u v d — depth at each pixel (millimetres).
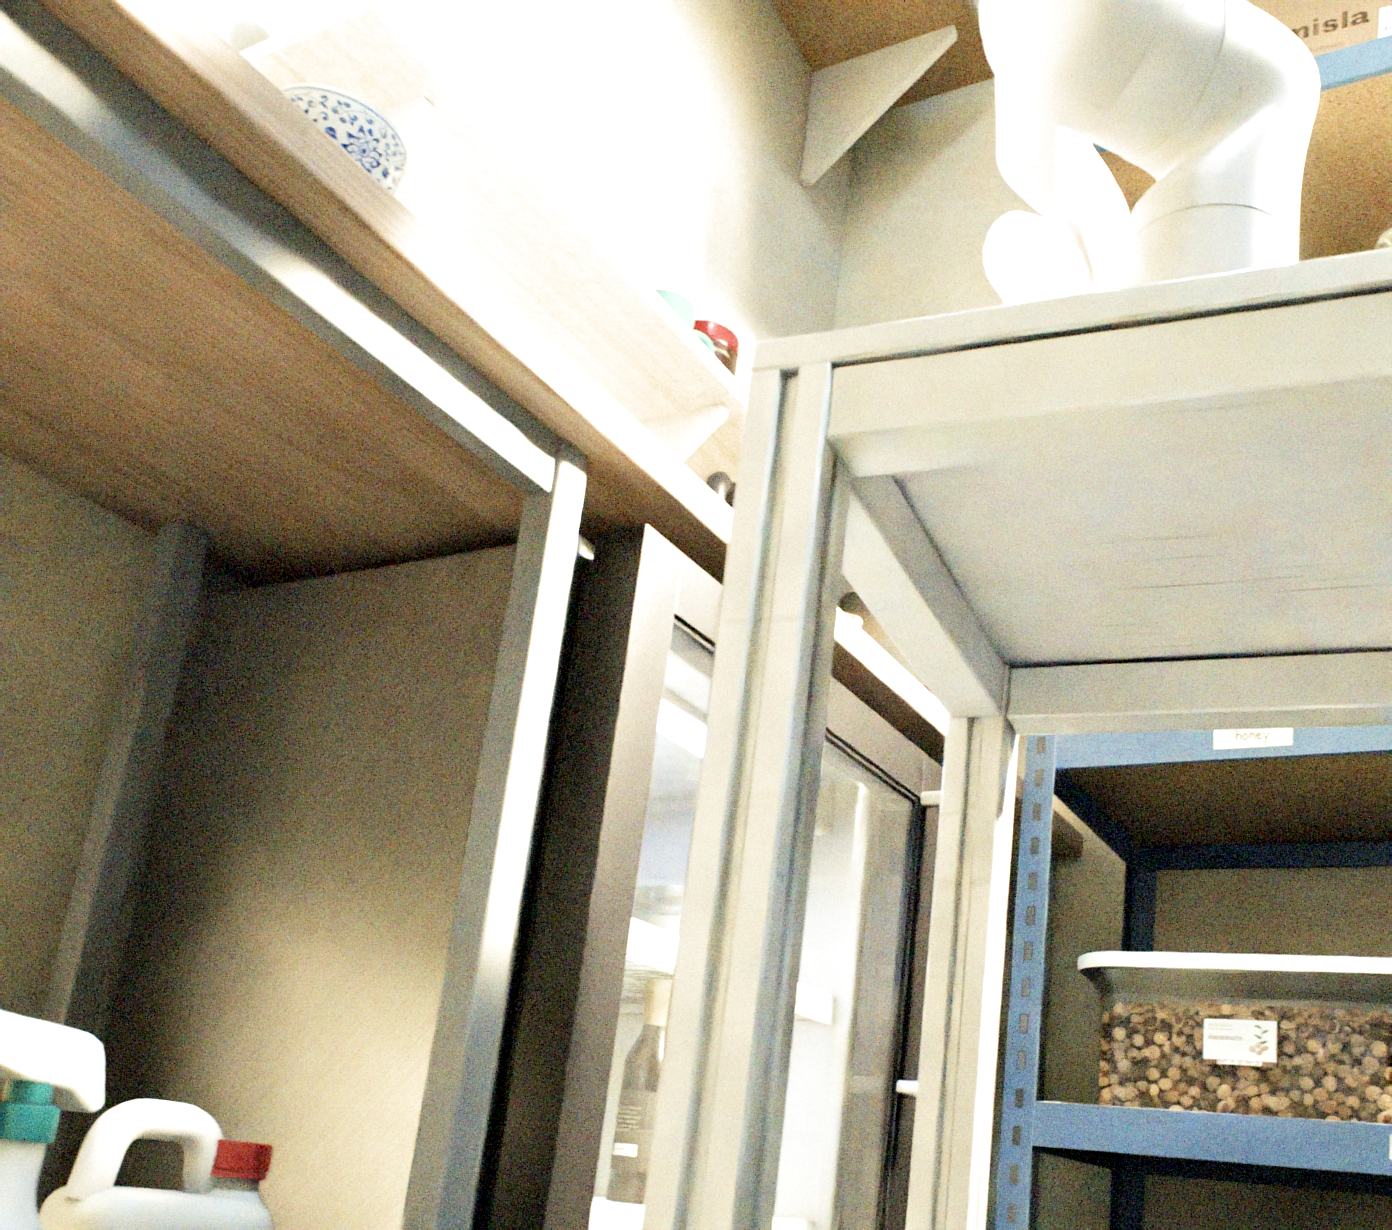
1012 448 594
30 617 1112
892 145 2460
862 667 1330
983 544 763
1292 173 752
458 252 1502
